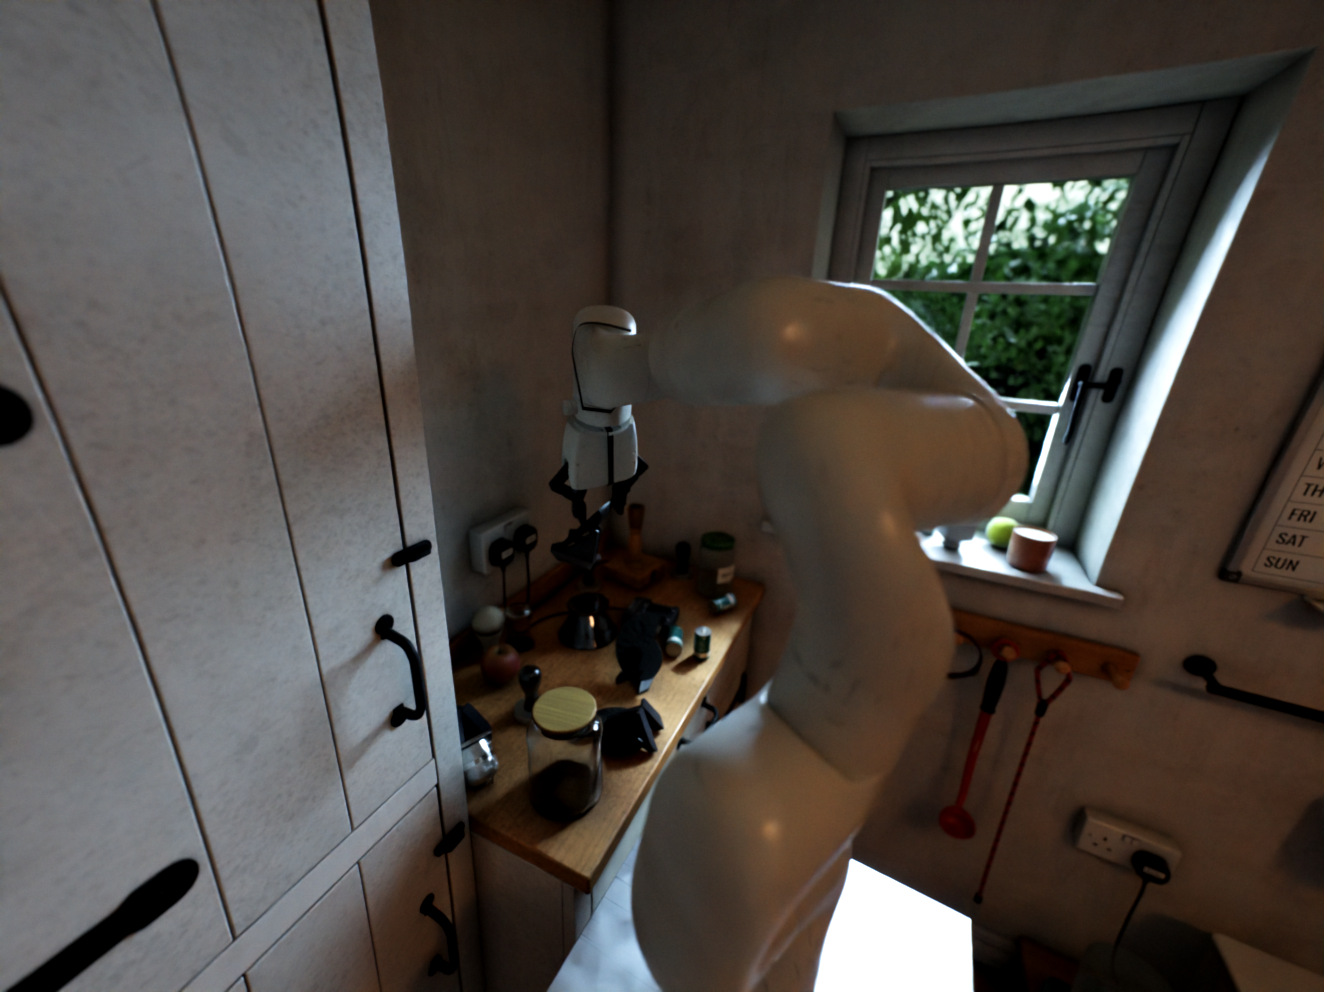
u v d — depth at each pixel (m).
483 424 1.012
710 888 0.281
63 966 0.378
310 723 0.500
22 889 0.354
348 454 0.484
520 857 0.725
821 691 0.295
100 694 0.364
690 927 0.302
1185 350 0.915
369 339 0.482
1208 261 0.910
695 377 0.405
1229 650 1.014
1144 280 1.051
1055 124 1.039
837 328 0.346
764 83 1.053
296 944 0.537
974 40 0.911
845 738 0.296
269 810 0.482
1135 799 1.160
